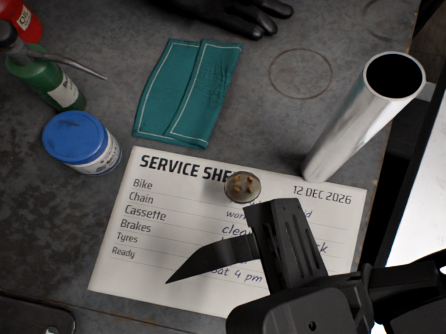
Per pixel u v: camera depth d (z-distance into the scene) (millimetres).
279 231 231
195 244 491
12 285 484
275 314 148
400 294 213
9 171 510
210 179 506
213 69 528
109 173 509
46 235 495
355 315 187
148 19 548
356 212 498
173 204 501
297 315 154
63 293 482
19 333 457
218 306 478
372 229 1196
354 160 511
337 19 546
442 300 192
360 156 511
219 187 504
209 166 510
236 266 487
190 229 494
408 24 545
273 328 146
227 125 520
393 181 1222
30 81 421
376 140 515
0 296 465
